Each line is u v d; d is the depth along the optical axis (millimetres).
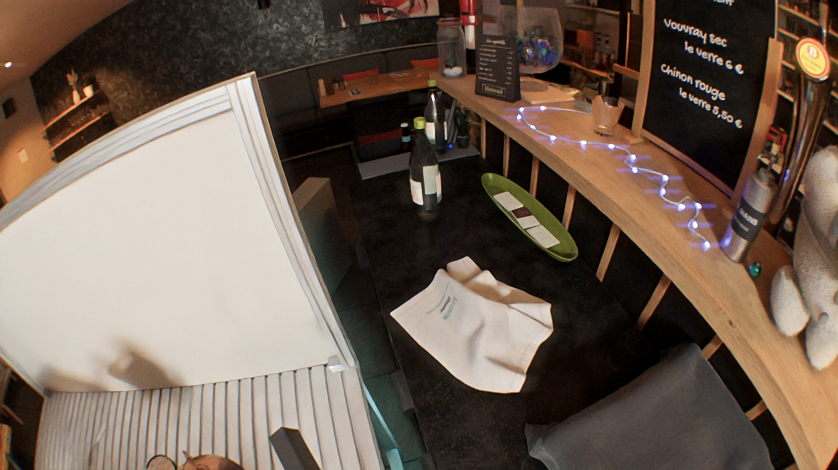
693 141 555
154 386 634
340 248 2045
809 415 144
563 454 382
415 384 618
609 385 548
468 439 518
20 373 432
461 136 1354
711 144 505
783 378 213
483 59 982
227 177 407
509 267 833
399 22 3317
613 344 618
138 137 305
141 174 358
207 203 419
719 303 344
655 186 581
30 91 1837
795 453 133
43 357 467
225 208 432
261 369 674
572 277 781
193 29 2625
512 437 508
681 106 556
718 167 503
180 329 543
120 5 1933
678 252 435
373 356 1664
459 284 724
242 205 438
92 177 326
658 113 634
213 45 2831
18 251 311
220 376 660
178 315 521
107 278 426
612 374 565
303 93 3373
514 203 1015
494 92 1012
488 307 651
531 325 653
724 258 404
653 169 633
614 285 747
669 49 521
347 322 1847
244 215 448
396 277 847
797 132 296
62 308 419
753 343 276
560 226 883
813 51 169
